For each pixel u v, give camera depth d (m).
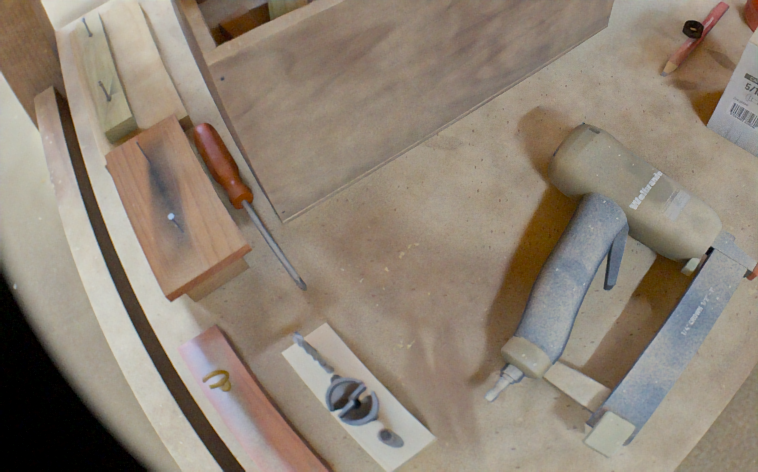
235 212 0.406
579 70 0.605
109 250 0.373
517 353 0.335
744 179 0.520
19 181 0.468
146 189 0.347
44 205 0.463
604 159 0.448
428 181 0.473
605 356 0.371
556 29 0.574
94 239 0.348
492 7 0.470
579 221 0.421
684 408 0.339
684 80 0.615
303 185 0.404
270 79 0.326
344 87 0.385
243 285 0.357
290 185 0.392
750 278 0.412
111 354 0.365
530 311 0.364
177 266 0.308
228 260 0.331
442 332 0.369
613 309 0.404
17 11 0.383
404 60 0.421
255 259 0.378
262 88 0.324
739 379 0.359
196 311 0.325
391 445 0.244
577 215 0.428
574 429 0.320
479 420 0.317
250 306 0.345
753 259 0.450
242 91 0.311
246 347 0.317
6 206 0.429
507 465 0.291
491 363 0.355
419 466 0.279
